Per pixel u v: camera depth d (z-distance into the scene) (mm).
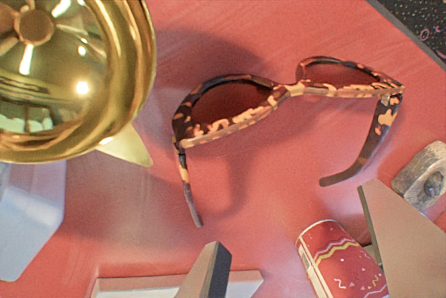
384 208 93
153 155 225
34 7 120
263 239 342
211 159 246
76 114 136
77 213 232
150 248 285
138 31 119
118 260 280
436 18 1231
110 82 135
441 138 349
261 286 407
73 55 134
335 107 259
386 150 322
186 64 192
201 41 187
